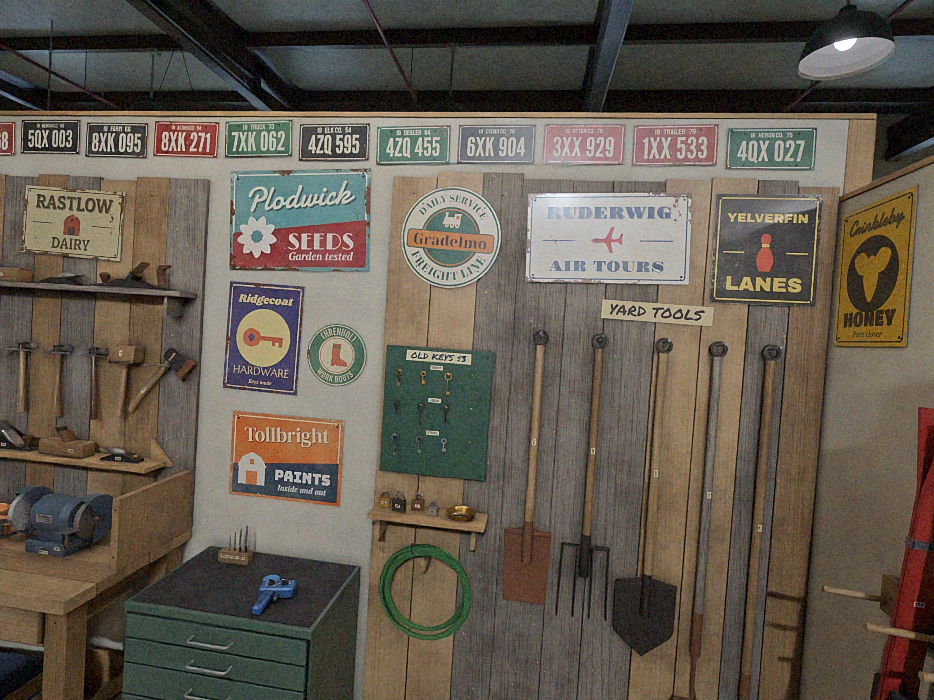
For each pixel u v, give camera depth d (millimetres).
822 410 1786
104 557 1858
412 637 2006
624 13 3516
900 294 1436
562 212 1890
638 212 1851
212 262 2126
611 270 1868
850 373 1643
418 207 1968
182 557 2168
